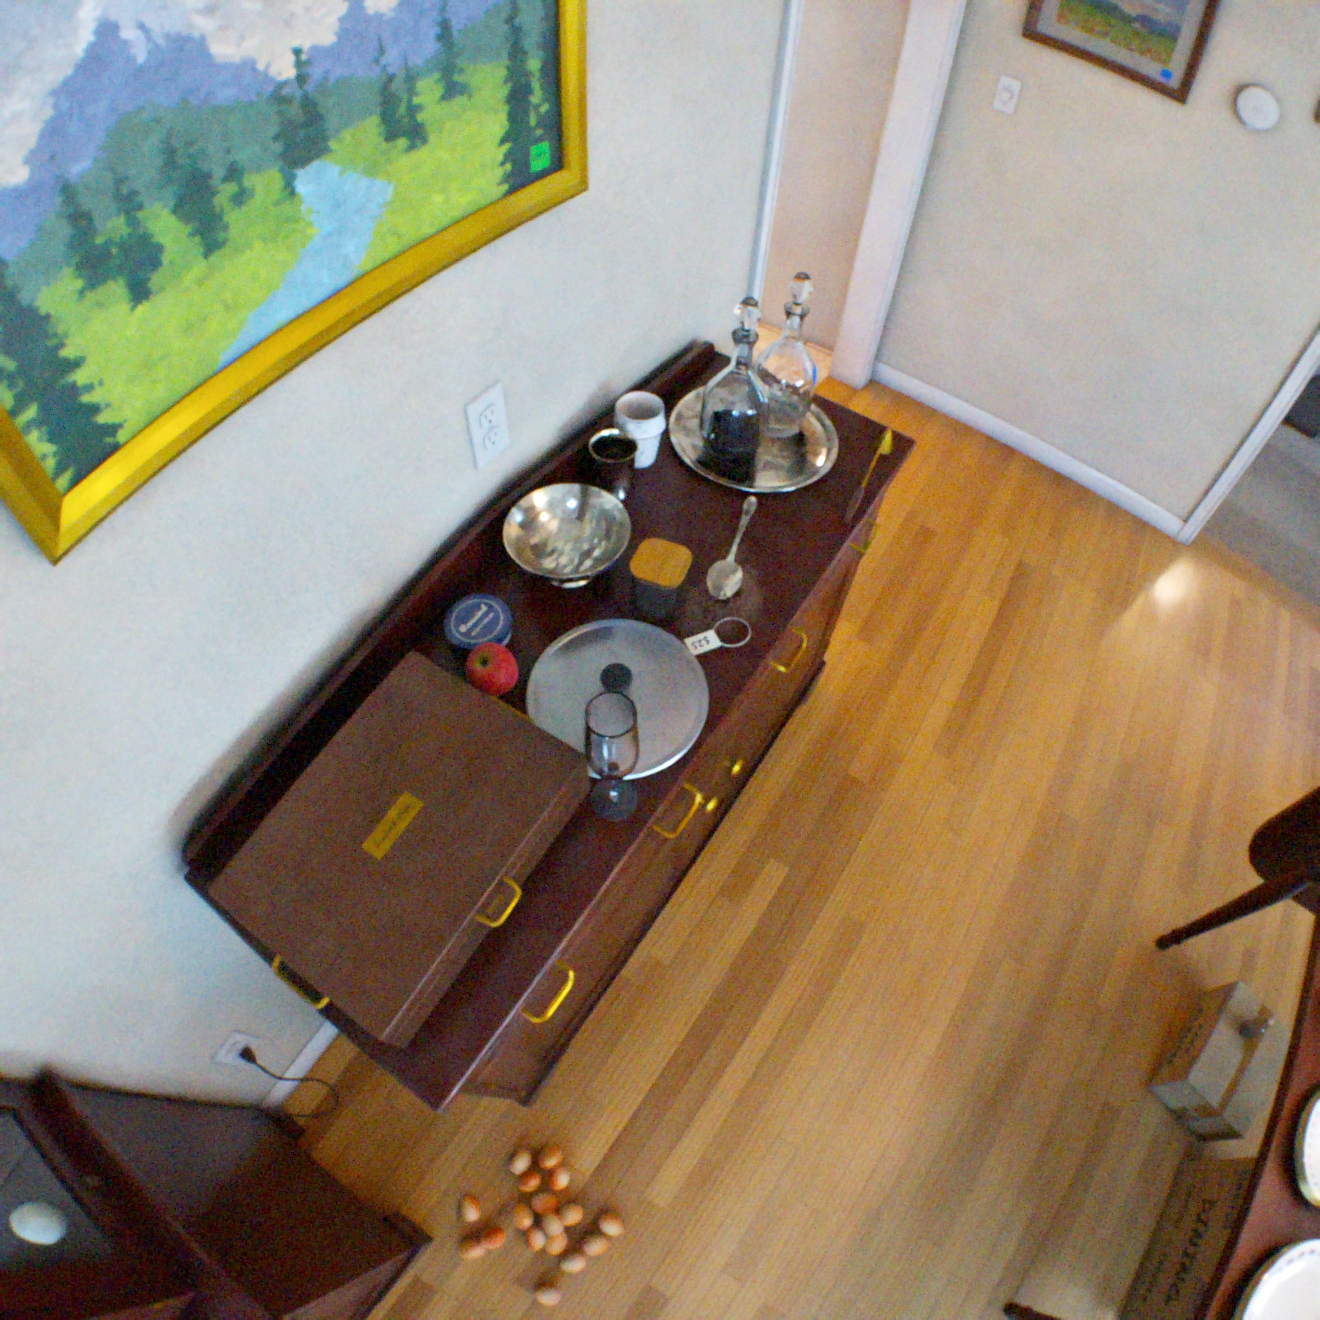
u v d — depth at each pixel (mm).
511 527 1062
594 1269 1313
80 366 460
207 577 709
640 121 885
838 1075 1540
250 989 1150
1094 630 2204
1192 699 2090
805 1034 1587
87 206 390
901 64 1728
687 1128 1476
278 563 793
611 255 1018
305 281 608
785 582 1122
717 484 1222
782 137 1207
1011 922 1727
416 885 771
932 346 2535
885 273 2309
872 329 2504
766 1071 1543
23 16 244
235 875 761
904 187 2036
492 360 932
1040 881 1783
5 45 249
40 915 672
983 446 2620
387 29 500
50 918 688
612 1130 1467
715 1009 1610
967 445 2615
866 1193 1407
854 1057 1561
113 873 760
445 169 664
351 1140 1414
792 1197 1404
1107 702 2068
